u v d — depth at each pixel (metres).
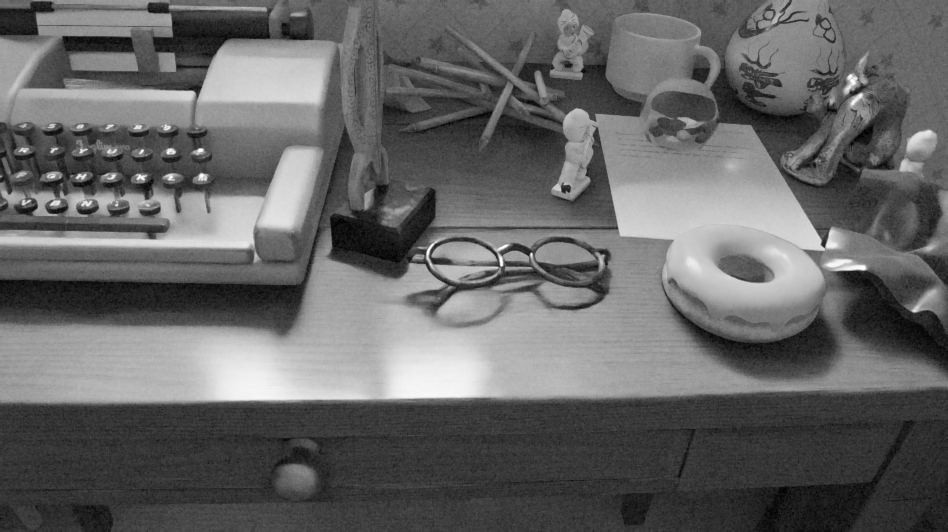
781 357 0.411
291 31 0.553
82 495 0.459
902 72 0.841
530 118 0.603
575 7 0.773
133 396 0.363
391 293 0.442
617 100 0.708
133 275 0.418
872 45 0.819
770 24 0.654
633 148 0.621
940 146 0.905
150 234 0.423
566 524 1.168
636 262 0.482
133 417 0.363
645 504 1.138
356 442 0.445
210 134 0.481
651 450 0.470
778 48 0.648
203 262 0.415
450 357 0.398
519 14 0.773
